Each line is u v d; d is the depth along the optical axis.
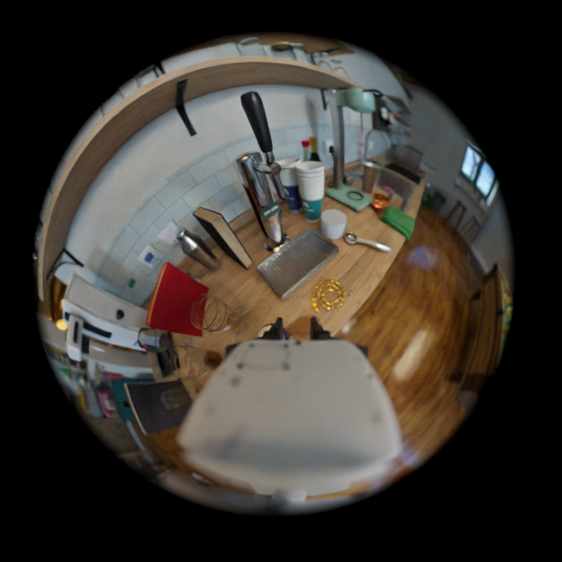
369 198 0.477
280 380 0.050
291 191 0.455
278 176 0.206
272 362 0.067
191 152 0.266
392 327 0.897
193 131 0.208
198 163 0.307
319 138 0.447
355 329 1.016
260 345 0.091
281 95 0.202
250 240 0.546
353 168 0.729
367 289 0.334
